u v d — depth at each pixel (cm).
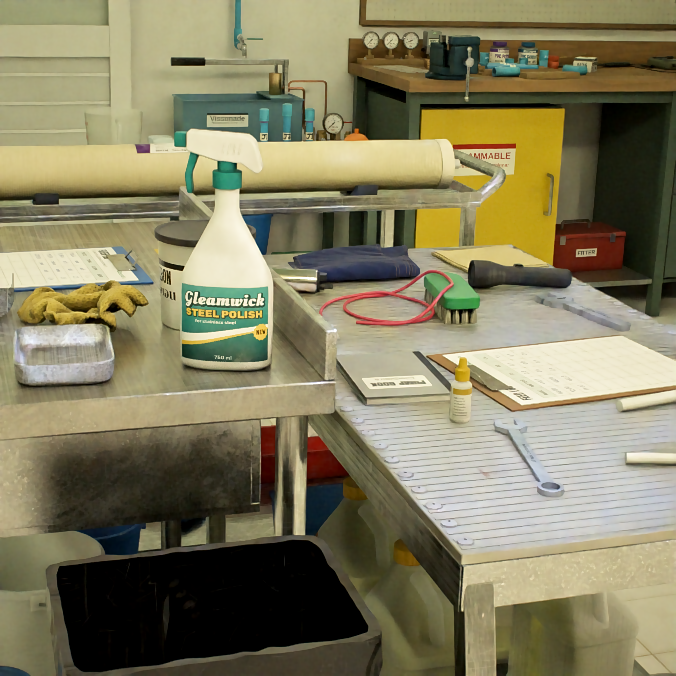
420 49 493.2
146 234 211.9
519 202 456.5
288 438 145.8
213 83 475.1
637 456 139.4
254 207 235.5
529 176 454.8
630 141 499.9
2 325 159.6
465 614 119.6
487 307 200.4
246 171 235.8
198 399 138.6
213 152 139.2
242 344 143.7
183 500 148.0
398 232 464.1
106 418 136.1
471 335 185.8
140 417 137.2
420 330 187.2
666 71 486.7
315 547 143.6
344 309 195.5
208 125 451.7
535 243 463.2
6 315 163.9
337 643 122.7
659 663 247.8
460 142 443.1
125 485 145.3
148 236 210.5
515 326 191.0
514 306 201.8
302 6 476.8
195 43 468.9
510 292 210.1
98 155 228.3
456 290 193.0
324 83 487.8
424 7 488.8
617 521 125.8
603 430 149.9
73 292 162.1
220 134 138.8
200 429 146.1
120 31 454.3
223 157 139.3
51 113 456.5
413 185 248.2
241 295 142.1
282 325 159.0
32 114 454.7
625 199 506.2
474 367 169.5
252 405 140.8
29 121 455.0
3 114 451.7
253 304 142.6
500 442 145.4
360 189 242.7
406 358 170.5
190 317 143.5
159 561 139.9
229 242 141.2
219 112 451.6
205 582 142.3
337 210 240.5
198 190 235.5
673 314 491.6
